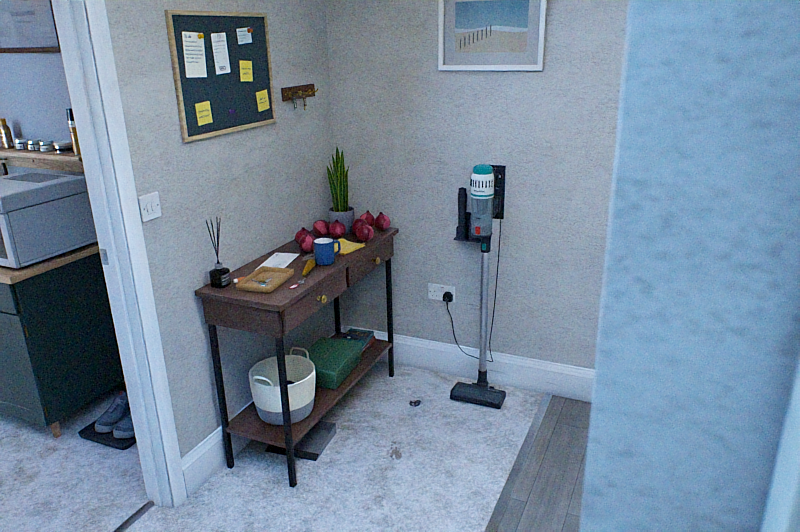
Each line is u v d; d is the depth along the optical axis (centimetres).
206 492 250.8
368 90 302.0
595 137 266.9
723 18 39.0
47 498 249.4
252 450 275.6
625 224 45.4
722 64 39.8
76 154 282.5
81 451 277.5
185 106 221.6
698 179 42.5
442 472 259.3
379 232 300.3
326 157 314.6
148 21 203.9
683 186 43.0
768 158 40.4
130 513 240.6
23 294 261.0
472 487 250.4
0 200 248.6
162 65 211.4
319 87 301.0
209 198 240.5
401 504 242.2
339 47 300.9
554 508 238.0
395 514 237.2
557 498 243.1
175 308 231.1
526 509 237.8
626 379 49.1
